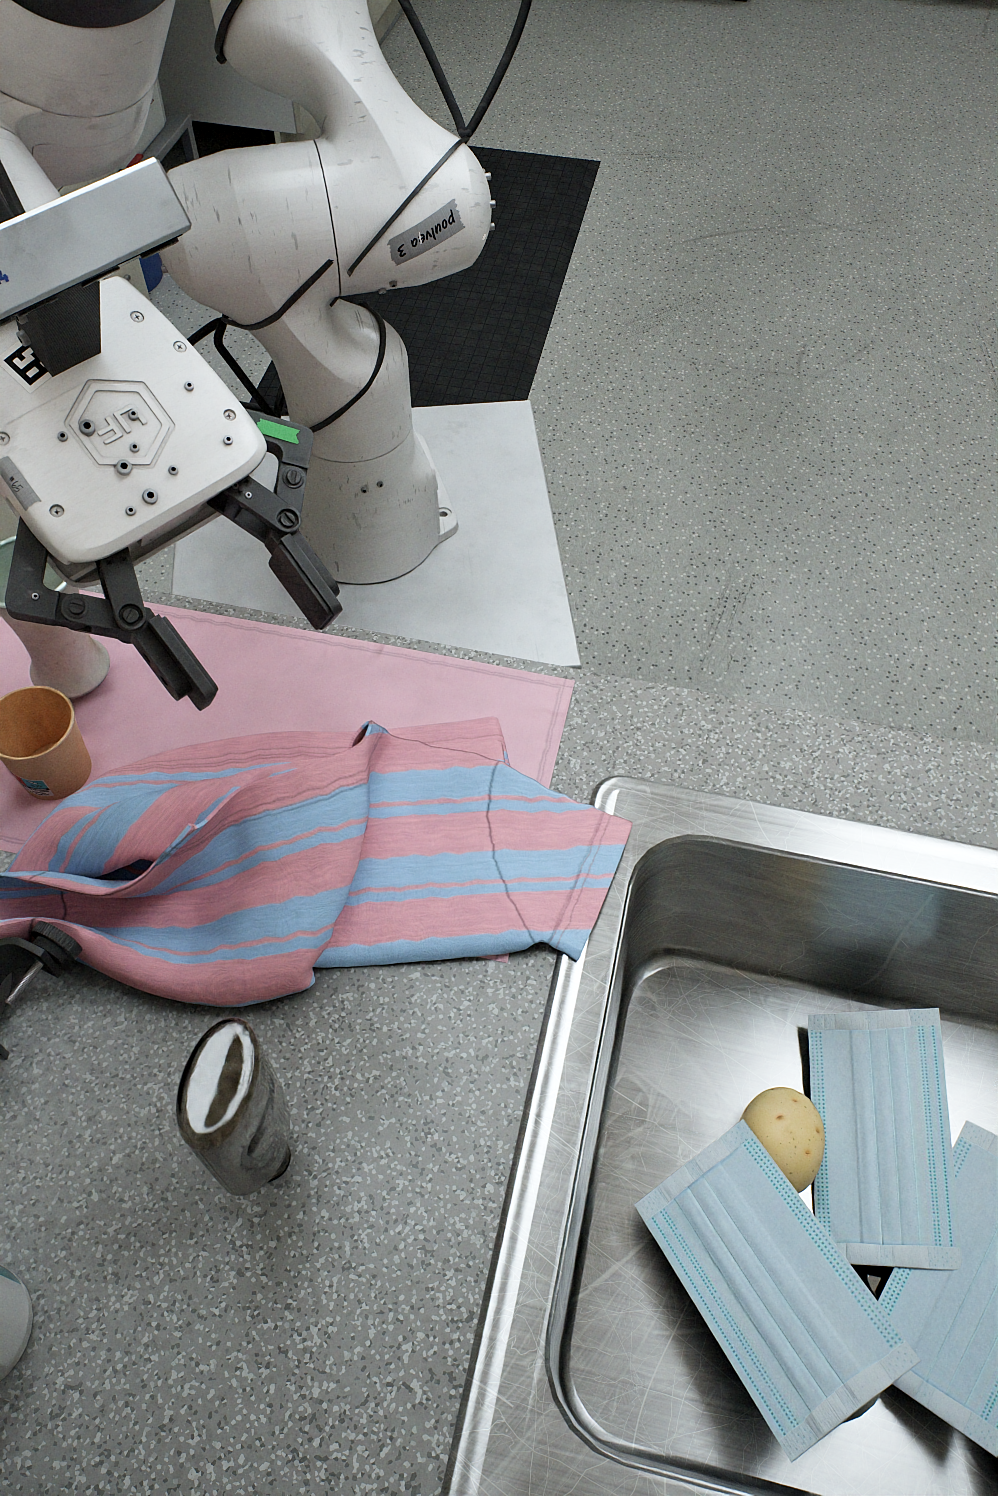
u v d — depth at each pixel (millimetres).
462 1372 581
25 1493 550
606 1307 752
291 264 810
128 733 814
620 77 3319
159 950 693
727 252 2789
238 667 851
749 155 3063
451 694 837
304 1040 683
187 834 672
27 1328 583
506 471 1173
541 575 1087
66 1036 684
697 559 2174
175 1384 577
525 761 803
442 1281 606
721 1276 716
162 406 453
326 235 802
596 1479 553
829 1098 816
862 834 766
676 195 2941
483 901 725
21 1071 671
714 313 2640
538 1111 655
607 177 2991
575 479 2303
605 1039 703
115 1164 640
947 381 2499
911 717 1956
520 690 840
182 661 452
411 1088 667
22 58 450
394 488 1016
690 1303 753
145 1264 610
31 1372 580
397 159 795
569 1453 559
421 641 868
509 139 3103
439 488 1144
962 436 2391
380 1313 597
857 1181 780
